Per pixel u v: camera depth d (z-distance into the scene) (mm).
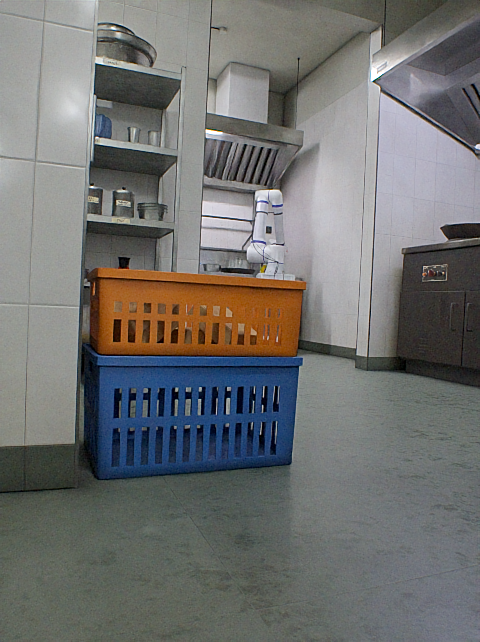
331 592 740
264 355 1310
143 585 736
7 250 1042
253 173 5691
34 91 1048
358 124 4591
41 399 1078
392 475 1304
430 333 3353
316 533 942
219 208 5818
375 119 3702
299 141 5134
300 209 5593
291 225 5784
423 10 3780
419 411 2201
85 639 606
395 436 1728
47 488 1089
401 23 3710
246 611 684
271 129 5017
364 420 1969
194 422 1248
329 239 5005
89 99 1088
